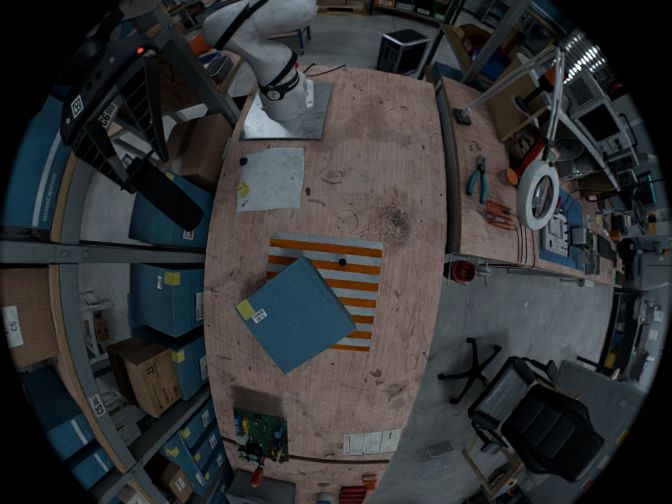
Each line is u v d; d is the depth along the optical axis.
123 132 0.466
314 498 0.515
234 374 0.515
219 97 0.407
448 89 0.465
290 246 0.514
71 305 0.114
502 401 0.795
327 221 0.515
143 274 0.415
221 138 0.511
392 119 0.515
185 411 0.392
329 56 1.315
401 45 0.866
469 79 0.547
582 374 0.879
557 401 0.497
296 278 0.411
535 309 1.315
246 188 0.509
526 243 0.461
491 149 0.465
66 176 0.081
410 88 0.515
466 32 0.475
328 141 0.515
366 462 0.524
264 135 0.504
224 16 0.130
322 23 1.315
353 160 0.515
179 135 0.455
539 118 0.393
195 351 0.507
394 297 0.515
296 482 0.515
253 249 0.515
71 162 0.082
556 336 1.315
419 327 0.515
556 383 1.261
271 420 0.421
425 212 0.515
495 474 1.315
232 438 0.515
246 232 0.515
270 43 0.256
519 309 1.315
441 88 0.511
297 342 0.411
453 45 0.536
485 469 1.315
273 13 0.154
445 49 1.315
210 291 0.515
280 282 0.411
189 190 0.442
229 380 0.515
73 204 0.109
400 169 0.515
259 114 0.504
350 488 0.499
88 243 0.322
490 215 0.445
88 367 0.125
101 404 0.123
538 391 0.680
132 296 0.415
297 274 0.411
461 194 0.465
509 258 0.465
